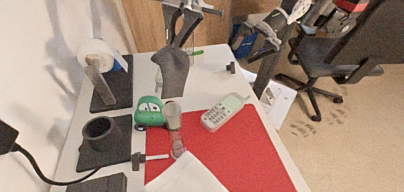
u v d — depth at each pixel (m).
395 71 1.932
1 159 0.271
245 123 0.456
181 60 0.420
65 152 0.404
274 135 0.438
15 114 0.313
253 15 2.194
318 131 1.466
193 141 0.421
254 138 0.429
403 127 1.513
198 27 1.652
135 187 0.360
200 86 0.538
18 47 0.344
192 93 0.520
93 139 0.358
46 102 0.386
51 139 0.384
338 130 1.477
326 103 1.651
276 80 1.831
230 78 0.563
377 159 1.339
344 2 0.596
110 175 0.341
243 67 1.953
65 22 0.518
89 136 0.385
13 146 0.267
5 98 0.301
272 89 1.083
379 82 1.830
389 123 1.533
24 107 0.332
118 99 0.482
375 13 0.860
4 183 0.281
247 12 1.971
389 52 1.044
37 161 0.342
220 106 0.459
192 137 0.427
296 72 1.911
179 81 0.465
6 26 0.330
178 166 0.377
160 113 0.424
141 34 1.587
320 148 1.375
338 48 1.042
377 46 1.008
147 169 0.379
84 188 0.328
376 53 1.046
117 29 1.095
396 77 1.876
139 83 0.541
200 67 0.594
